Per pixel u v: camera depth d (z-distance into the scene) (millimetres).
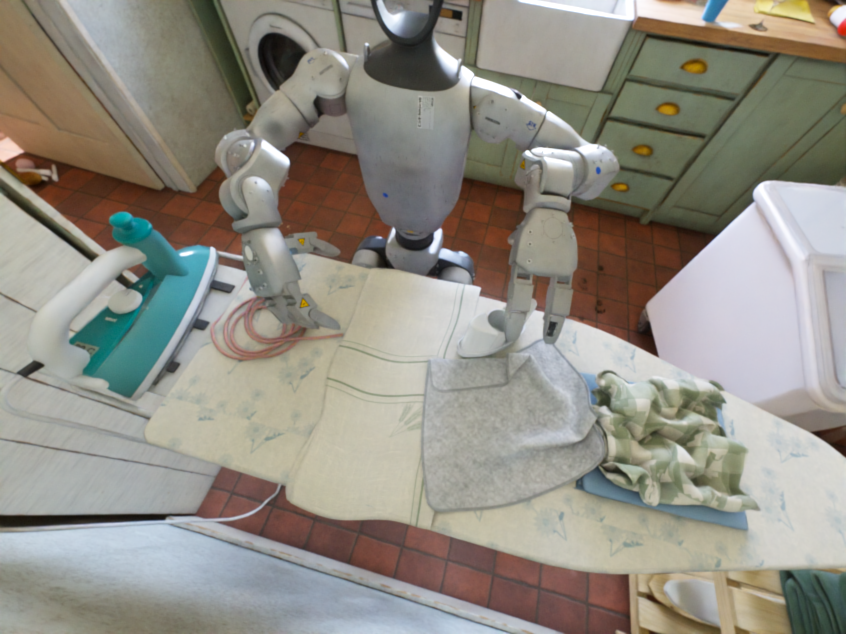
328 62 514
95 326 477
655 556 432
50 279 610
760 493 479
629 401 460
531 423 506
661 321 1460
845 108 1340
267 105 517
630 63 1420
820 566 444
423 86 501
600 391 510
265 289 431
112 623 439
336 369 527
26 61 1439
